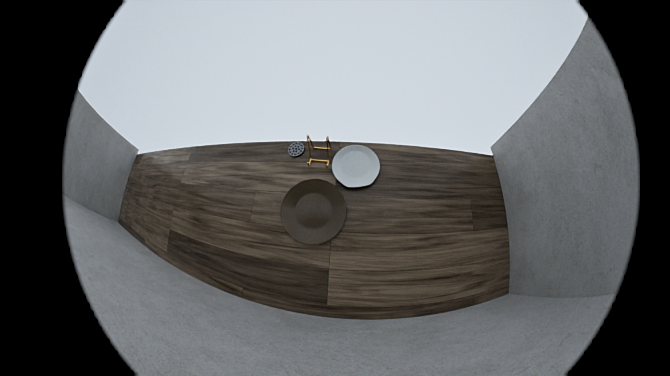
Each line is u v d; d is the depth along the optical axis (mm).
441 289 694
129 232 729
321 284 724
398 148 992
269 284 715
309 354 334
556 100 379
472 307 616
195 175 948
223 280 703
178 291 422
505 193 845
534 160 599
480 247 760
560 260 343
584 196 265
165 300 294
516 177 749
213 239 789
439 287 699
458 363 230
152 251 707
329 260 769
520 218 689
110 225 496
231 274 721
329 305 685
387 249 785
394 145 1000
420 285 710
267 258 766
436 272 730
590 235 199
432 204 863
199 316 334
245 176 937
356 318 658
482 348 256
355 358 333
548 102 437
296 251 784
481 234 787
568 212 354
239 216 846
